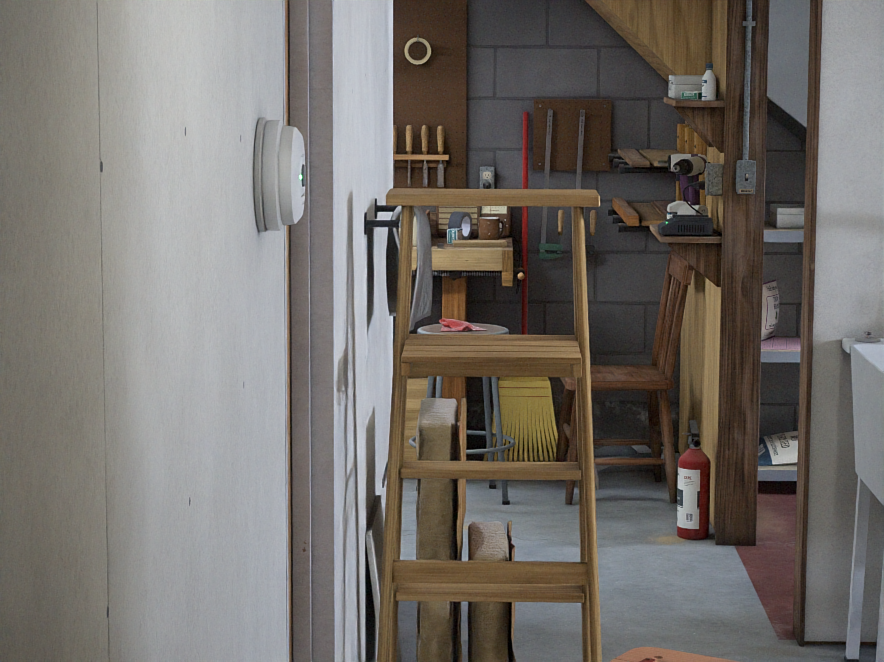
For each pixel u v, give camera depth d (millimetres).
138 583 1622
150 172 1664
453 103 8289
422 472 4176
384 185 5231
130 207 1574
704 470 6985
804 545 5750
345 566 3930
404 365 3710
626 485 7867
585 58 8280
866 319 5672
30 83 1232
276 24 2616
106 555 1486
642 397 8460
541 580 3900
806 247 5710
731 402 6873
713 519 7122
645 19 7302
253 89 2372
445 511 4550
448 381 7943
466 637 5862
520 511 7428
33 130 1241
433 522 4548
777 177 8325
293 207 2404
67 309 1344
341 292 3773
